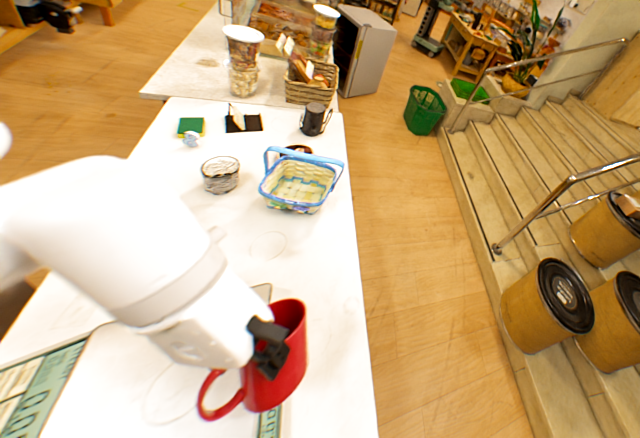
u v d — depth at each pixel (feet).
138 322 0.691
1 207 0.613
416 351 4.123
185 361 0.864
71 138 4.236
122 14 6.928
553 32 21.938
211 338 0.779
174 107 2.753
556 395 4.055
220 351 0.807
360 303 2.142
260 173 2.619
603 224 4.967
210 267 0.806
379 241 5.266
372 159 6.972
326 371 1.749
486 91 9.930
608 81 9.408
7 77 4.503
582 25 8.442
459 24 15.831
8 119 4.052
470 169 7.742
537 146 8.520
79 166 0.739
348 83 8.209
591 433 3.872
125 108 5.016
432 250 5.658
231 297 0.834
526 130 9.109
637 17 8.390
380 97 9.645
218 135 2.733
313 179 2.705
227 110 3.032
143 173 0.689
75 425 1.033
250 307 0.887
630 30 8.686
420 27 15.392
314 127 3.225
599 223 5.042
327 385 1.701
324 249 2.338
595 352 4.045
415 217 6.135
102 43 5.930
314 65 4.090
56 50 5.295
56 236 0.556
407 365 3.937
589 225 5.226
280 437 1.385
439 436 3.507
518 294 4.421
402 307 4.521
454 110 8.618
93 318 1.489
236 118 2.795
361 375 1.811
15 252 0.608
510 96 9.404
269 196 2.138
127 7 7.224
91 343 1.194
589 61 9.077
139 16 7.163
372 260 4.910
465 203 6.824
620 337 3.774
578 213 6.509
